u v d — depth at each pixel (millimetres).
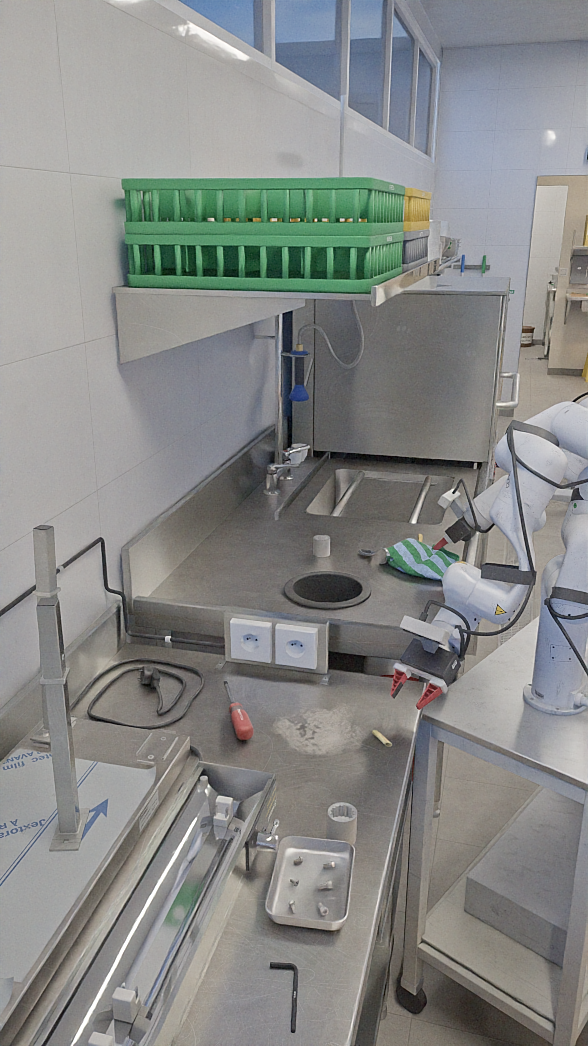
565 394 8742
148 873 1137
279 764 1430
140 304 1693
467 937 1877
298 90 2907
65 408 1572
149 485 1975
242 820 1252
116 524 1824
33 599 1523
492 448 2934
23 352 1423
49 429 1524
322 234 1569
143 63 1763
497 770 2789
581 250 9339
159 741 1410
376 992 1745
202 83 2078
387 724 1544
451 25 6119
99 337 1676
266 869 1202
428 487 2766
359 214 1664
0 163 1320
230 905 1123
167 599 1859
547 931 1804
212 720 1554
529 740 1597
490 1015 1947
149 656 1779
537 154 7011
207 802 1297
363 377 2944
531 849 1993
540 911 1818
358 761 1439
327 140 3377
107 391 1728
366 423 2997
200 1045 953
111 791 1287
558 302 9573
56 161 1473
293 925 1102
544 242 11690
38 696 1494
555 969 1803
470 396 2872
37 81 1400
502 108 6967
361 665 3434
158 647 1817
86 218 1588
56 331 1518
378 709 1590
